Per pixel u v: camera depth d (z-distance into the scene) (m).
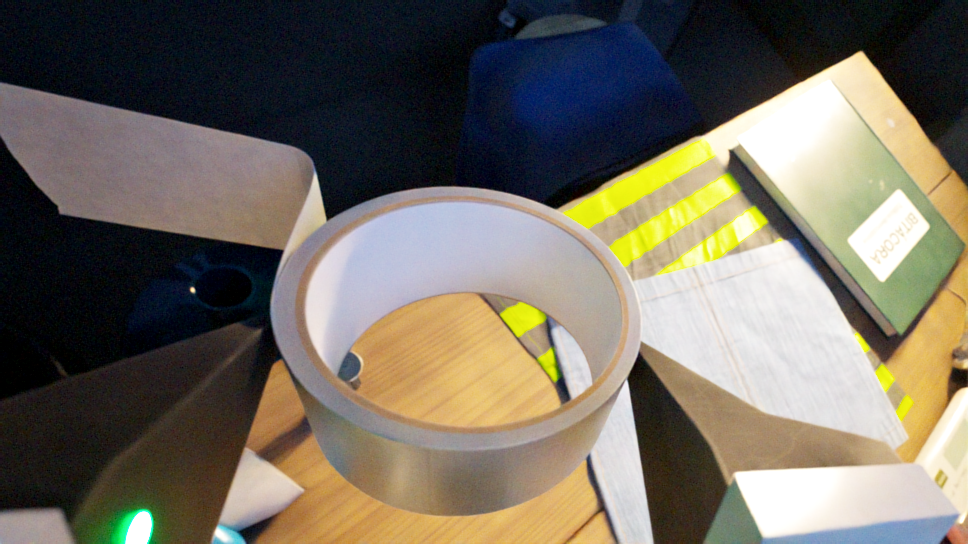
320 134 1.131
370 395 0.379
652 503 0.109
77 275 0.890
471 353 0.418
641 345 0.129
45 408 0.063
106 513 0.056
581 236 0.136
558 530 0.406
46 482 0.053
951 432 0.586
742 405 0.106
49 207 0.902
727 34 1.816
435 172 1.215
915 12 1.715
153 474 0.064
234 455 0.087
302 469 0.349
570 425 0.105
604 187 0.520
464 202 0.130
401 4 1.310
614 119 0.915
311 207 0.116
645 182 0.541
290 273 0.102
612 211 0.514
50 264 0.880
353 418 0.091
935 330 0.673
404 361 0.395
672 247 0.533
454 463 0.098
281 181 0.127
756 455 0.088
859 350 0.598
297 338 0.096
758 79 1.814
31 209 0.891
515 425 0.101
